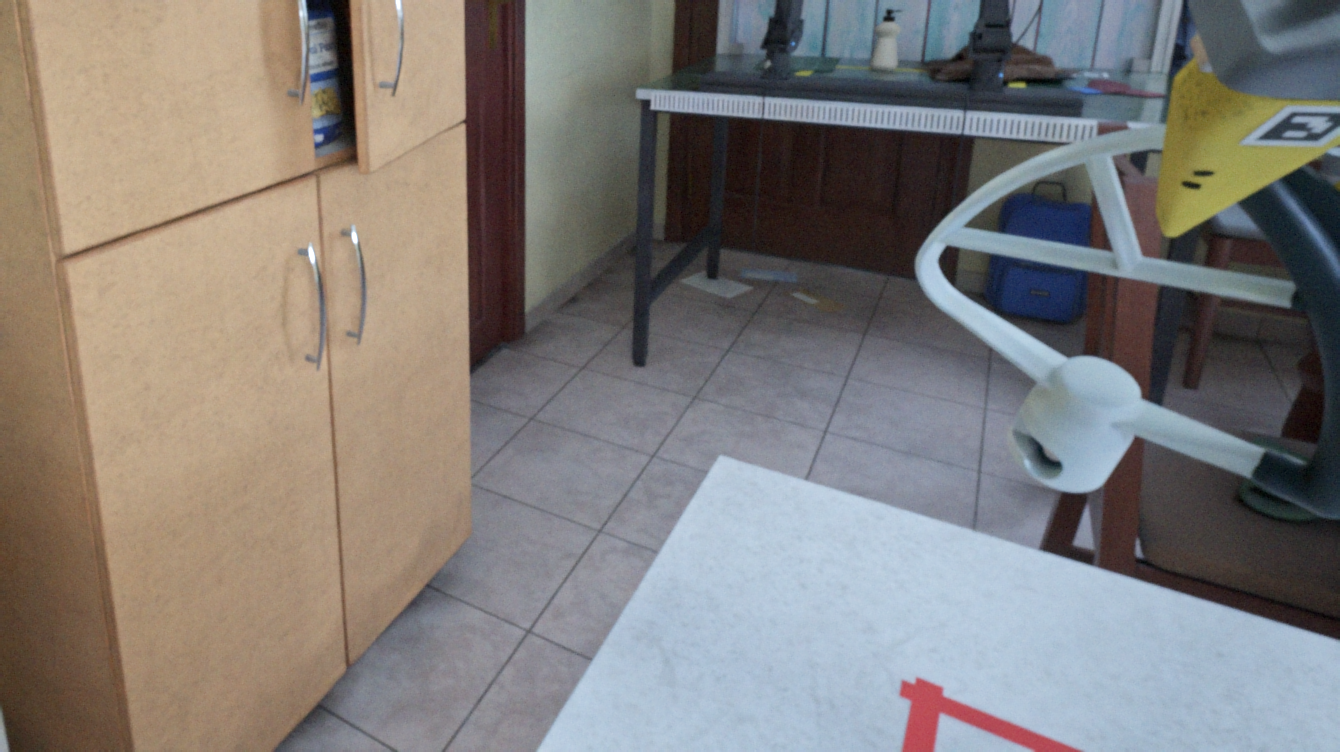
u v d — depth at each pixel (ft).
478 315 8.510
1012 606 2.147
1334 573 3.393
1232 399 7.556
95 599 3.321
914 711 1.866
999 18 6.404
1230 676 1.931
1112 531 3.655
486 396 7.954
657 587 2.242
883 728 1.829
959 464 6.748
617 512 6.300
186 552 3.564
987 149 9.566
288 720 4.282
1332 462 0.920
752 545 2.386
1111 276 3.949
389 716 4.695
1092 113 6.204
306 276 3.986
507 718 4.662
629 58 10.819
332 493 4.359
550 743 1.817
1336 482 0.925
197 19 3.274
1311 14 0.616
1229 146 0.735
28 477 3.400
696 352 8.676
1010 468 6.681
